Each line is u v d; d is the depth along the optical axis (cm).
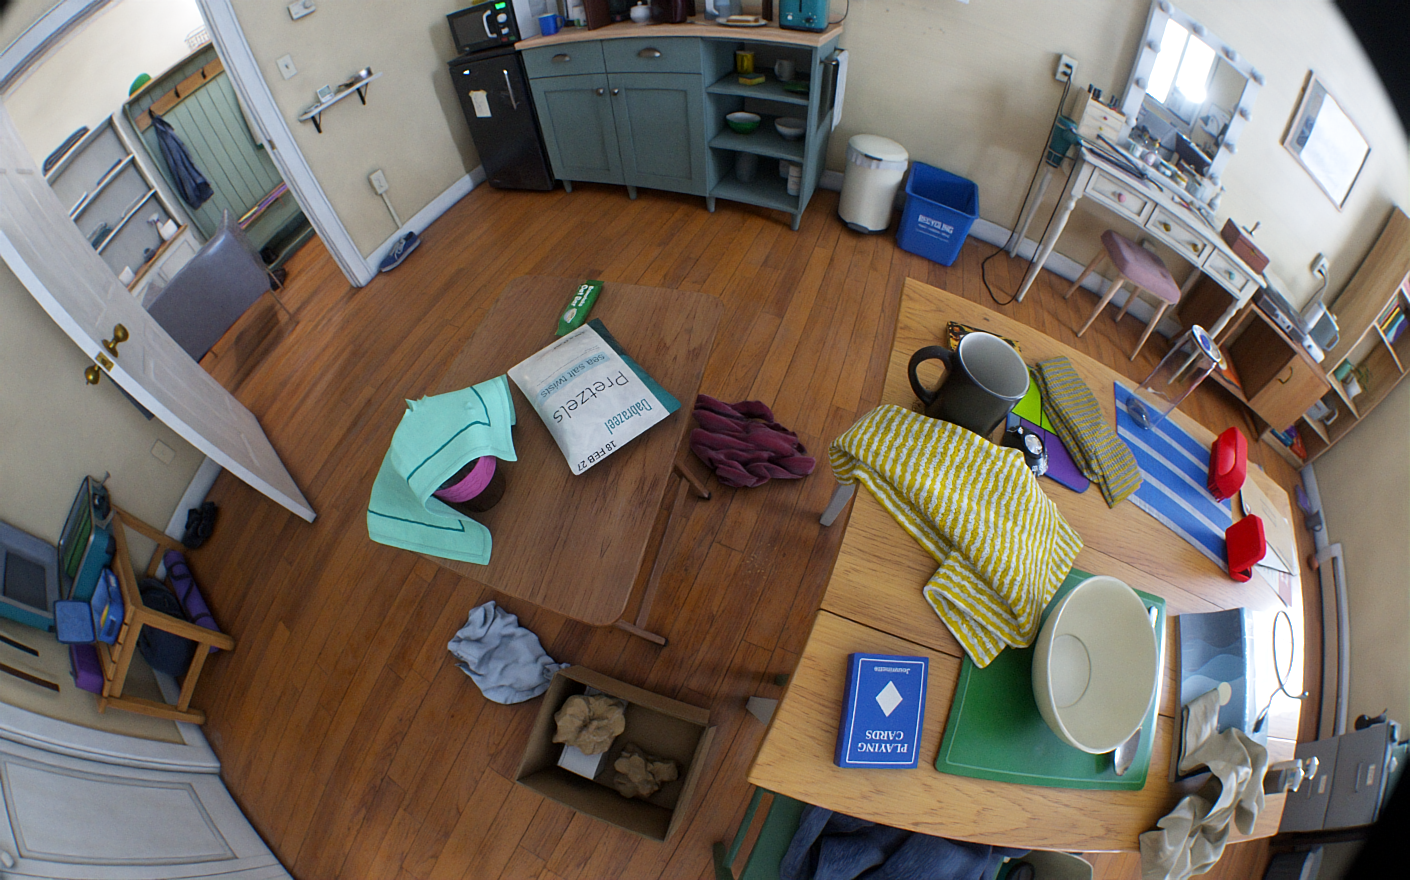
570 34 128.3
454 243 199.6
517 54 144.1
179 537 123.8
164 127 106.3
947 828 23.5
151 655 78.1
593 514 49.2
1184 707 21.0
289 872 63.0
